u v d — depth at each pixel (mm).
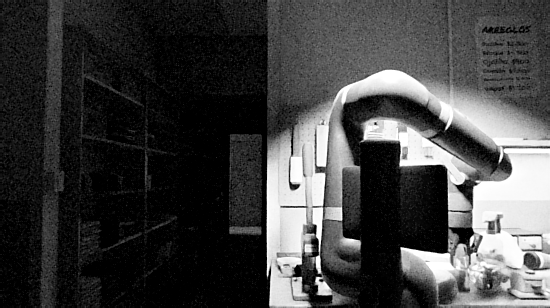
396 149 741
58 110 1740
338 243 914
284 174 1622
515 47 1660
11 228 1629
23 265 1623
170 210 3902
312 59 1660
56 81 1723
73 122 1949
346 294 891
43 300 1627
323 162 1565
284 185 1620
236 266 5213
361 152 766
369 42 1663
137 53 3650
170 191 3910
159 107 3358
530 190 1639
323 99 1653
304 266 1187
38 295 1608
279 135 1629
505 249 1433
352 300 1066
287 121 1631
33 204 1624
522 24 1665
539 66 1660
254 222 9319
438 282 1065
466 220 1105
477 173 1031
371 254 736
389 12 1669
